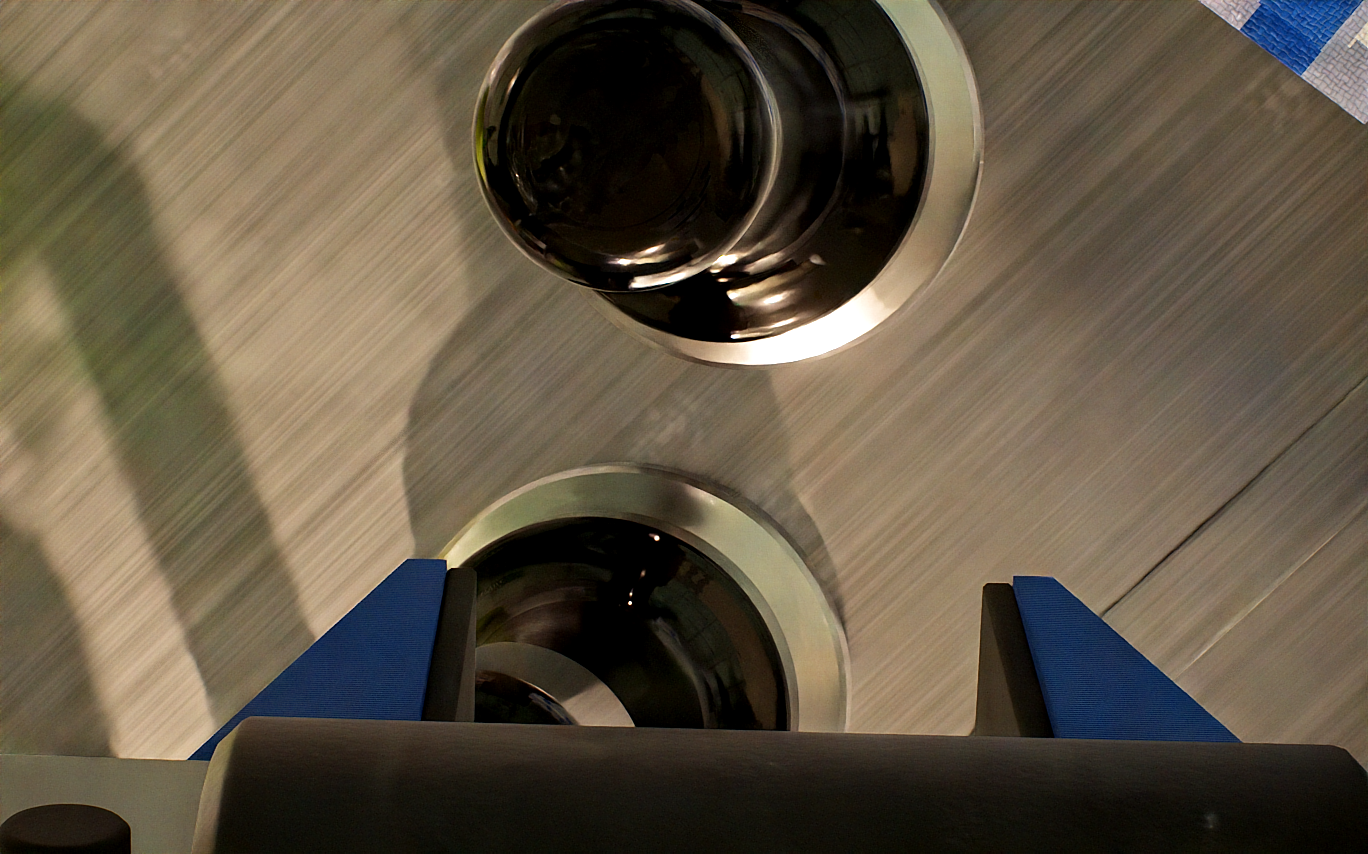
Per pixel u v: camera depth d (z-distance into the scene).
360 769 0.151
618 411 0.509
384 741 0.153
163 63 0.515
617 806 0.149
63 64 0.517
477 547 0.505
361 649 0.244
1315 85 0.492
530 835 0.147
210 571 0.519
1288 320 0.496
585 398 0.510
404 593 0.255
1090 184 0.498
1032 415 0.501
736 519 0.500
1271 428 0.497
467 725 0.157
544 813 0.148
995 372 0.502
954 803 0.150
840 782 0.151
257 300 0.515
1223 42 0.494
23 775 0.189
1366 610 0.496
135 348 0.518
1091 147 0.498
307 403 0.515
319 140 0.513
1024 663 0.248
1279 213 0.495
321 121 0.513
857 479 0.505
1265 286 0.496
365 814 0.148
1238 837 0.149
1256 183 0.495
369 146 0.512
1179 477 0.499
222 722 0.520
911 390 0.503
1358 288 0.494
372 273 0.513
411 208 0.512
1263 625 0.499
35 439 0.521
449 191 0.511
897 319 0.503
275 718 0.158
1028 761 0.153
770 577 0.499
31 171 0.519
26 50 0.518
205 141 0.515
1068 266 0.499
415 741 0.153
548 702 0.408
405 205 0.512
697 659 0.477
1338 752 0.156
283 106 0.513
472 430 0.512
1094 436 0.500
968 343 0.502
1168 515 0.499
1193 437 0.498
